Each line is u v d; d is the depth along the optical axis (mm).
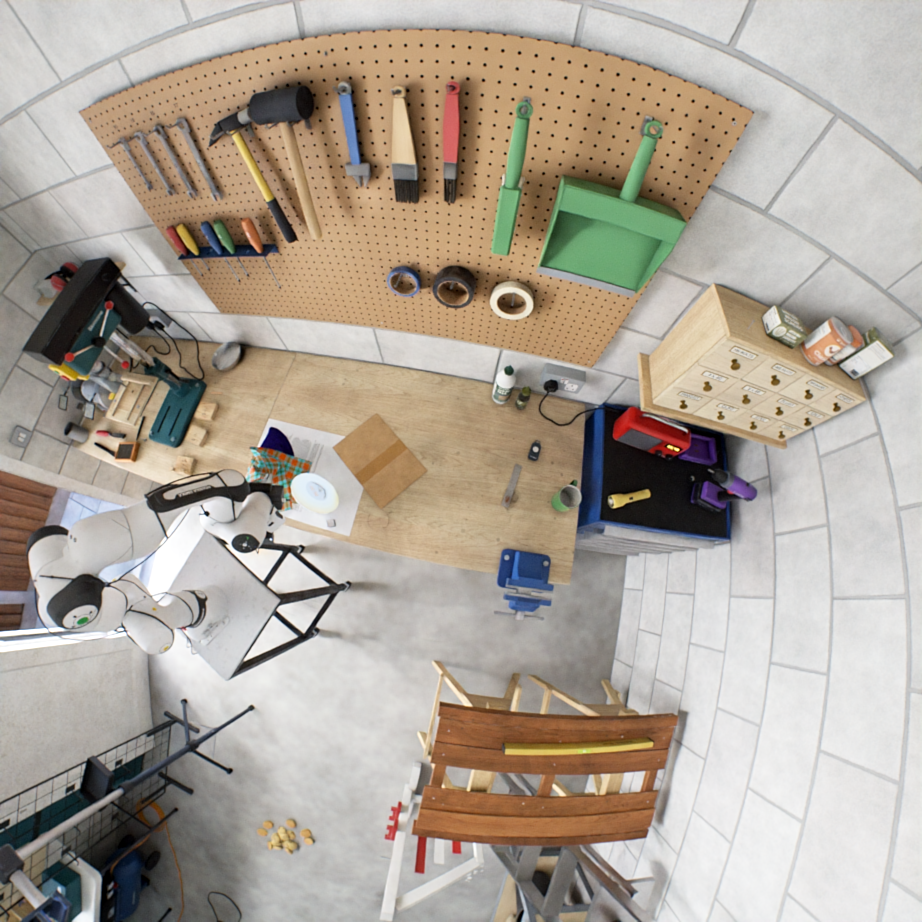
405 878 1115
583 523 1160
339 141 473
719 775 688
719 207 457
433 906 1031
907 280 361
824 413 651
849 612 521
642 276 602
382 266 785
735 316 575
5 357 694
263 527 752
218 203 604
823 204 349
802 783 423
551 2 236
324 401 1223
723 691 861
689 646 1139
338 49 311
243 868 1016
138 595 597
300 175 503
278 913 901
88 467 1215
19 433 804
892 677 346
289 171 534
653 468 1123
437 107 405
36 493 1500
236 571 966
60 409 1009
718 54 231
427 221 640
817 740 452
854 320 521
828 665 524
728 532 1038
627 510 1065
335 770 1390
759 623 828
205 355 1286
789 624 706
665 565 1504
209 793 1209
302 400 1221
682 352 732
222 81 334
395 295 883
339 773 1385
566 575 1040
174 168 494
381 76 357
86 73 253
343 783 1361
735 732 725
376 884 1082
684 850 619
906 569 399
